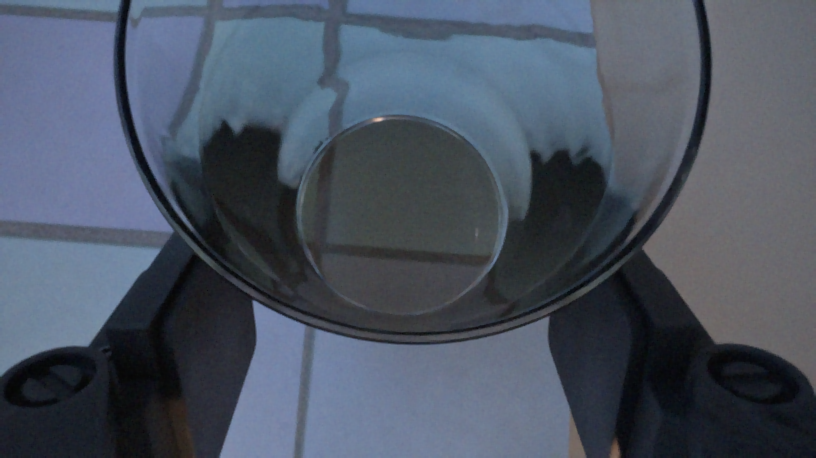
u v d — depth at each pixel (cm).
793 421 6.4
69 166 17.3
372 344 16.7
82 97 17.7
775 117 18.2
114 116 17.6
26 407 6.9
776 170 17.9
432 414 16.5
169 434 8.1
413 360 16.7
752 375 7.2
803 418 6.4
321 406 16.4
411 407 16.5
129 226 17.1
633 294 8.2
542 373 16.7
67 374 7.1
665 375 7.8
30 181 17.2
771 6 18.8
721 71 18.4
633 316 7.9
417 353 16.7
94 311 16.7
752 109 18.2
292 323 16.8
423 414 16.5
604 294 8.8
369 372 16.6
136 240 17.0
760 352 7.4
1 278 16.8
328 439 16.3
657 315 7.7
